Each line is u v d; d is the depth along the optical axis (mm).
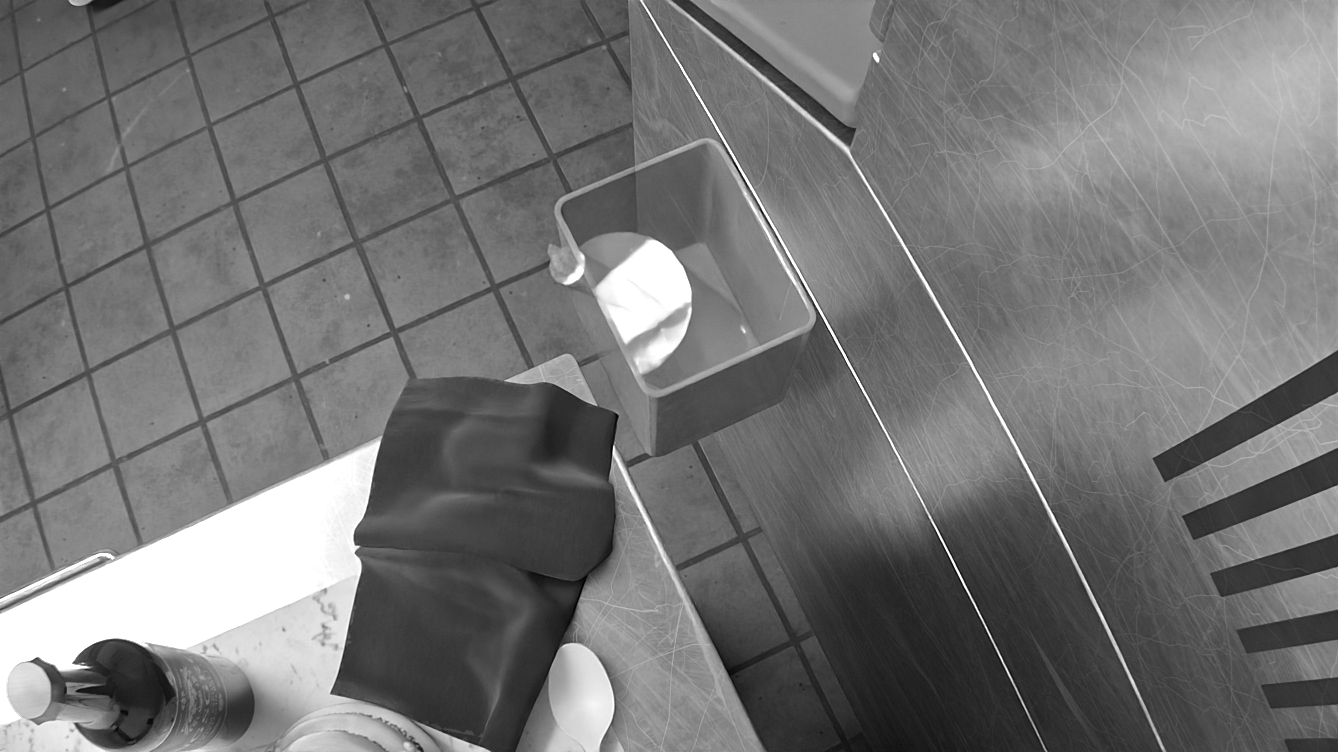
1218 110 265
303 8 1719
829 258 648
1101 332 382
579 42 1688
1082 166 347
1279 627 330
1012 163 392
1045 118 355
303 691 569
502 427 599
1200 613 385
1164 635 422
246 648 576
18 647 576
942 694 823
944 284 504
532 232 1598
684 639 579
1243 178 268
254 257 1594
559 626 563
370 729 519
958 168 437
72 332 1565
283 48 1697
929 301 530
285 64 1688
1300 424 285
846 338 684
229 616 583
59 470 1504
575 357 1545
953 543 650
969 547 625
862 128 513
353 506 600
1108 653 486
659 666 575
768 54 599
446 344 1552
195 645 576
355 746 496
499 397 613
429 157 1635
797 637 1434
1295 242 257
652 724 566
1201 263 304
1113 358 381
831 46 564
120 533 1478
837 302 670
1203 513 357
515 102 1659
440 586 573
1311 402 274
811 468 932
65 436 1519
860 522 849
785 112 605
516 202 1612
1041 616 555
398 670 568
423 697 565
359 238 1599
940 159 449
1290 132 241
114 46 1712
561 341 1551
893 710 1029
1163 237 318
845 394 740
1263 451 309
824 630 1208
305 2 1723
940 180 458
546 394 604
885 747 1153
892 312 586
